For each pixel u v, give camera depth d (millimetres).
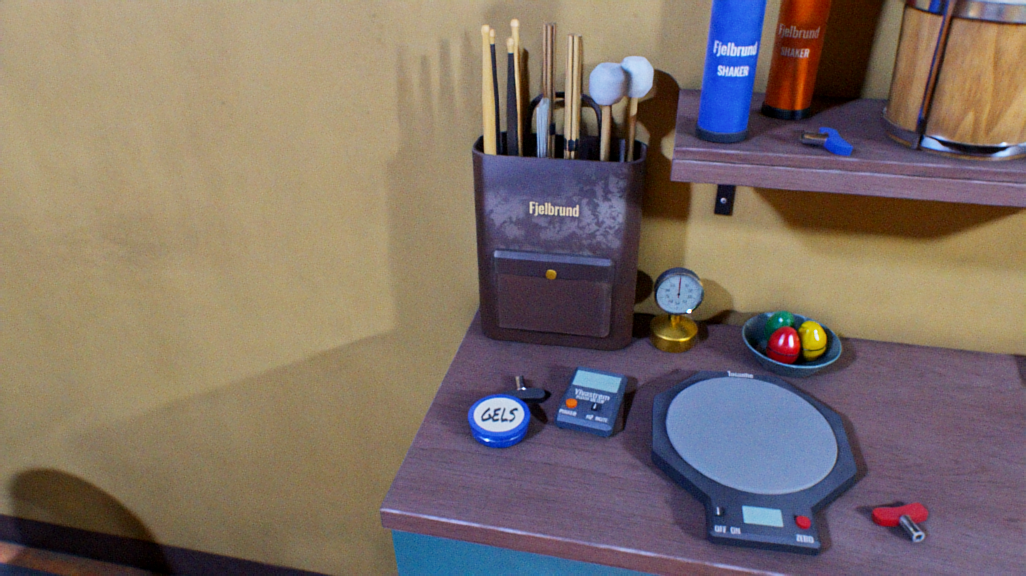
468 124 939
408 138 967
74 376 1371
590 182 832
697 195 925
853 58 804
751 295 985
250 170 1046
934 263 908
